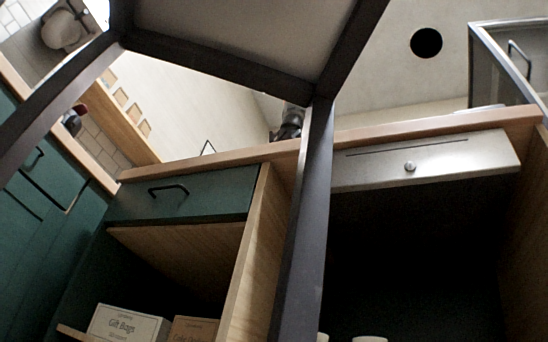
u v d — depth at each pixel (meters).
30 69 1.026
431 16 2.452
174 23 0.488
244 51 0.513
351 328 0.858
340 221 0.629
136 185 0.827
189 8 0.463
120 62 1.752
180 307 1.013
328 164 0.416
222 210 0.626
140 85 1.910
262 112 3.758
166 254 0.812
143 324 0.592
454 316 0.751
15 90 0.643
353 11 0.413
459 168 0.470
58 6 1.001
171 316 0.963
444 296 0.804
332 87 0.495
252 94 3.573
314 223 0.351
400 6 2.461
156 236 0.732
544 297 0.439
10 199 0.630
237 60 0.511
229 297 0.485
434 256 0.678
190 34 0.502
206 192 0.686
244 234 0.567
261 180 0.649
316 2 0.425
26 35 0.997
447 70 2.823
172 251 0.785
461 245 0.624
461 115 0.526
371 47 2.847
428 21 2.497
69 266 0.765
